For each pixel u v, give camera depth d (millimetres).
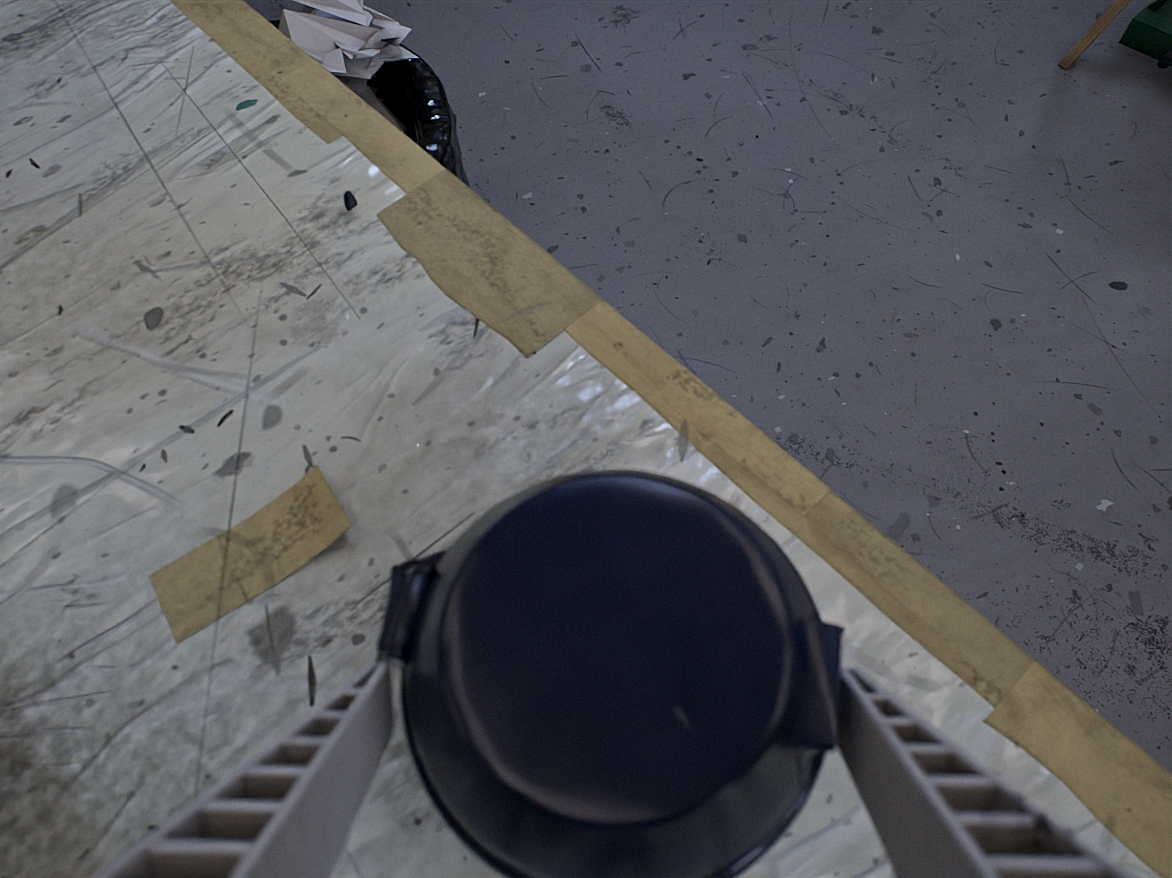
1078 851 90
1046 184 1440
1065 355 1270
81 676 270
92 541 294
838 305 1346
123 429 316
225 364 328
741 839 122
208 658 270
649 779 116
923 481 1185
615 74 1662
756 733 117
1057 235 1384
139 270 356
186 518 296
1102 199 1415
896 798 111
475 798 124
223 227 365
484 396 312
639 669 123
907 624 258
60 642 276
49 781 254
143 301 347
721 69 1647
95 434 316
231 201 373
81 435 316
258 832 100
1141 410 1215
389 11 1819
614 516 136
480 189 1532
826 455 1215
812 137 1537
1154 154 1457
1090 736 239
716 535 132
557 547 135
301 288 345
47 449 314
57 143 401
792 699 120
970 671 250
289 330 334
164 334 338
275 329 335
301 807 102
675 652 124
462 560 138
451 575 138
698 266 1406
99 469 308
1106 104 1525
